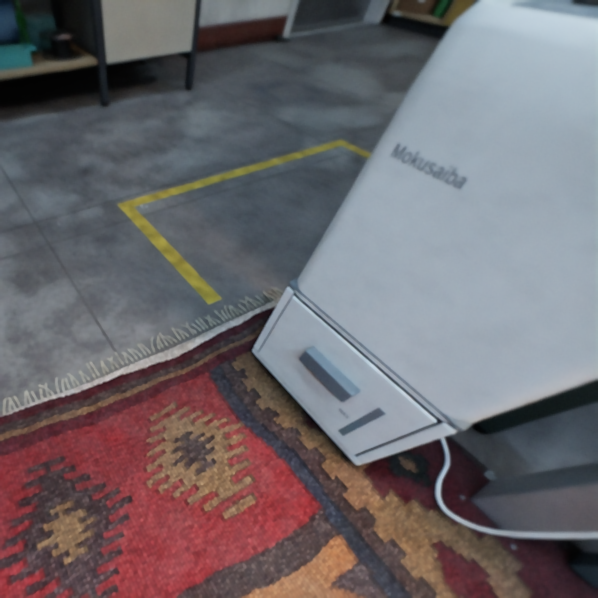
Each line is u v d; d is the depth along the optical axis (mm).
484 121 239
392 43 2072
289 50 1972
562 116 209
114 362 663
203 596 441
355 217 354
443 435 373
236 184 1072
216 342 687
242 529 487
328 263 409
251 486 521
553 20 201
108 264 841
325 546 476
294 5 2001
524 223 244
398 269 338
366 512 503
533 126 220
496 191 249
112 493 517
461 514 501
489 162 246
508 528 477
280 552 470
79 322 728
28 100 1490
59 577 452
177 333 711
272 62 1833
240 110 1432
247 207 994
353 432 496
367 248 357
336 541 480
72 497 513
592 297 230
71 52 1356
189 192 1043
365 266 368
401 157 294
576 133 207
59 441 565
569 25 197
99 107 1446
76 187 1057
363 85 1622
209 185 1068
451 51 240
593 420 598
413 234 312
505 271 265
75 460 546
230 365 654
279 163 1153
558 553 471
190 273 821
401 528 491
